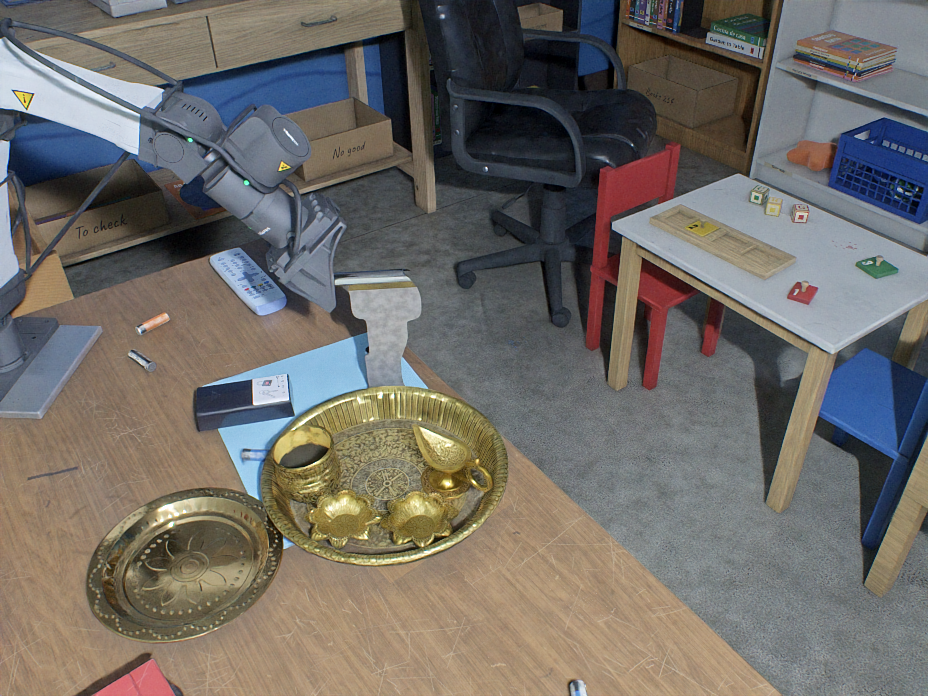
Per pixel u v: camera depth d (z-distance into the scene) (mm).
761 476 1997
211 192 892
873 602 1706
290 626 817
